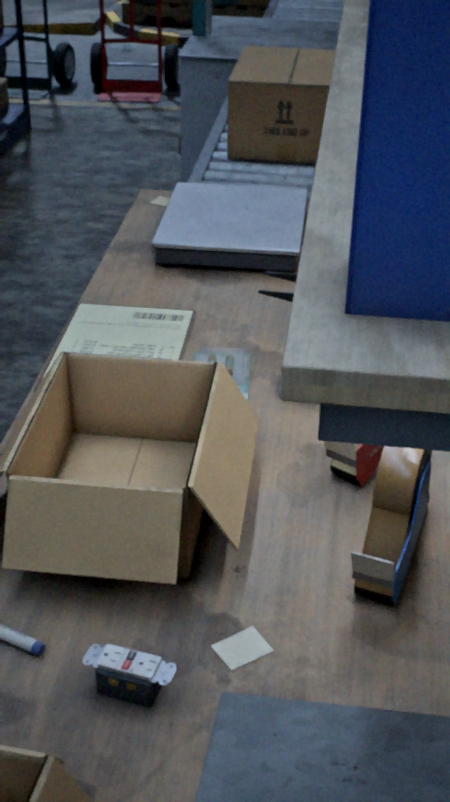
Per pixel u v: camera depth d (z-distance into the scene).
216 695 1.199
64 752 1.128
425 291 0.557
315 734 0.566
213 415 1.429
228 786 0.517
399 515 1.298
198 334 1.919
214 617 1.306
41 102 5.997
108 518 1.287
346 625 1.297
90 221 4.540
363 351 0.536
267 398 1.738
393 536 1.303
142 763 1.118
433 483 1.546
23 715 1.170
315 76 2.647
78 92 6.175
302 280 0.605
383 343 0.544
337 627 1.294
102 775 1.104
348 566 1.389
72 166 5.114
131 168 5.100
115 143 5.409
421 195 0.530
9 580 1.357
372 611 1.318
